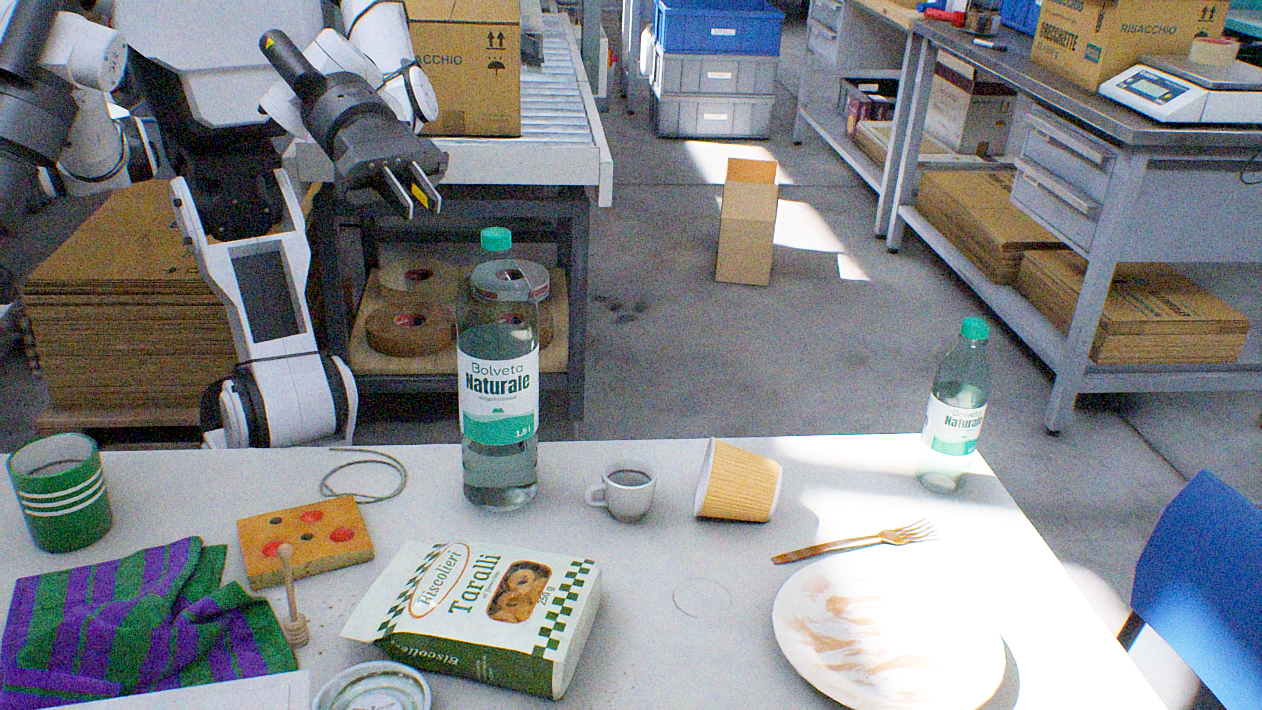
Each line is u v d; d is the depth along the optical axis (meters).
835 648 0.926
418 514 1.078
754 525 1.092
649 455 1.202
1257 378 2.687
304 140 2.144
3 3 0.983
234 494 1.093
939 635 0.948
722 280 3.491
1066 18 2.705
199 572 0.973
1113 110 2.413
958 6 3.571
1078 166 2.543
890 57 4.446
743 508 1.061
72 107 1.006
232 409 1.521
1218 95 2.263
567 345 2.508
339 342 2.290
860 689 0.883
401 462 1.163
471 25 2.111
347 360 2.316
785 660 0.916
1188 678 1.309
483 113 2.203
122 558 0.984
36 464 1.006
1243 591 1.069
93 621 0.807
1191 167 2.402
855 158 4.236
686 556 1.039
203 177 1.497
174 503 1.073
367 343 2.459
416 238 2.994
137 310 2.201
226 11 1.334
